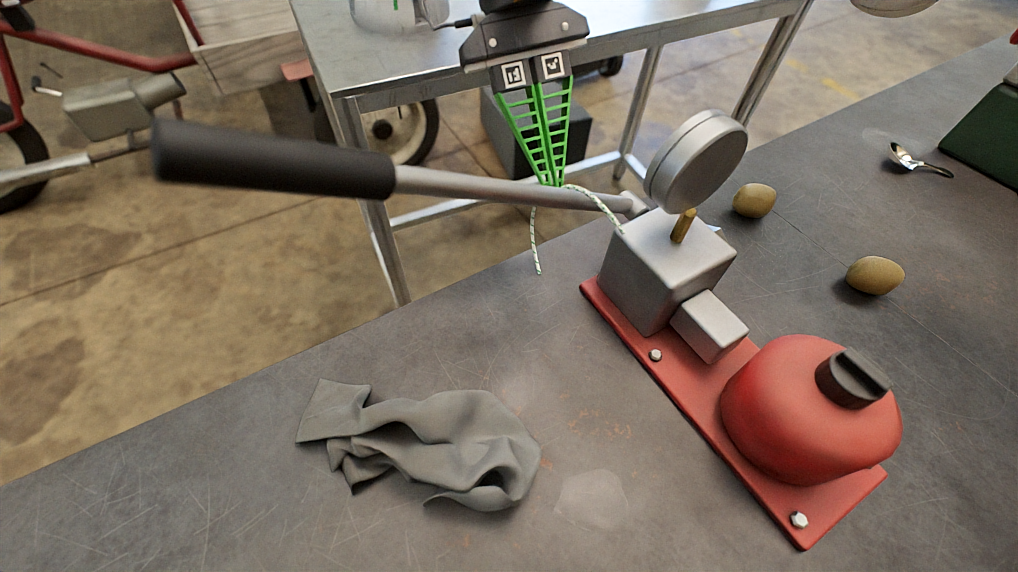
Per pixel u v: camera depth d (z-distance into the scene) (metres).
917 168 0.685
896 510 0.401
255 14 1.764
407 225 1.645
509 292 0.528
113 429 1.300
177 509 0.385
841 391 0.324
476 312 0.511
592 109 2.322
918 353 0.496
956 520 0.398
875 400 0.321
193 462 0.408
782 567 0.373
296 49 1.481
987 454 0.433
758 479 0.401
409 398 0.448
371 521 0.383
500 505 0.353
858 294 0.541
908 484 0.414
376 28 0.844
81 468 0.403
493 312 0.511
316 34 0.841
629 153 1.890
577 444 0.426
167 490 0.394
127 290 1.582
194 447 0.415
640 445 0.427
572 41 0.392
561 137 0.419
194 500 0.390
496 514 0.389
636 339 0.482
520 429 0.420
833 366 0.331
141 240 1.717
